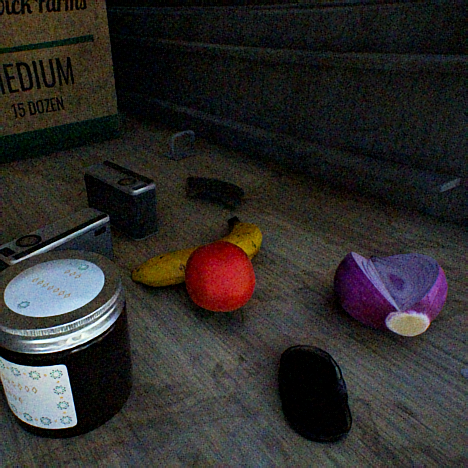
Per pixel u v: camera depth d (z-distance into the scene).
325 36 0.566
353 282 0.339
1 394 0.332
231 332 0.370
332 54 0.543
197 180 0.668
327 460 0.273
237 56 0.665
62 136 0.826
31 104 0.776
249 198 0.598
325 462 0.272
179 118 0.898
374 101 0.535
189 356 0.350
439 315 0.376
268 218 0.543
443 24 0.461
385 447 0.279
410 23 0.484
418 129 0.503
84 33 0.777
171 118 0.924
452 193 0.494
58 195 0.654
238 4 0.853
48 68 0.768
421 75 0.487
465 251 0.453
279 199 0.588
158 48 0.891
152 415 0.305
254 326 0.375
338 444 0.281
